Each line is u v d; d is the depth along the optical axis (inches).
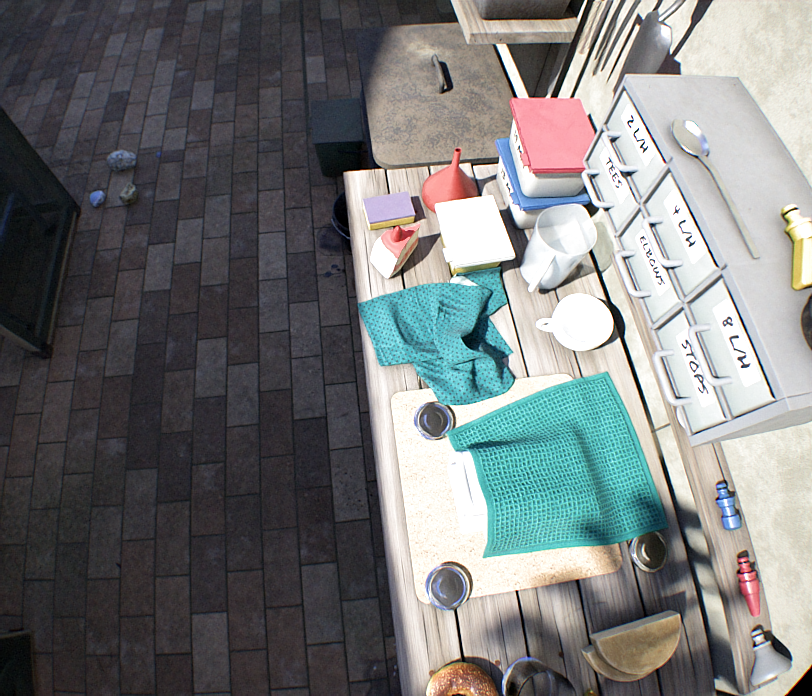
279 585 55.38
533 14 36.34
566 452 30.10
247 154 85.25
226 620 53.57
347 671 51.42
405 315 36.02
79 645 51.60
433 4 106.60
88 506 58.97
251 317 70.96
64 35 103.95
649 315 22.72
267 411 64.74
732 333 17.24
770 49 19.77
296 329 70.13
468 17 36.87
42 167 68.52
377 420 32.61
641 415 32.71
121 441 62.76
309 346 68.95
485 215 36.11
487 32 36.04
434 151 46.37
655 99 21.09
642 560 28.18
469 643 26.69
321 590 55.21
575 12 37.45
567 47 39.27
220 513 58.95
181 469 61.31
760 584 23.17
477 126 47.49
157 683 50.19
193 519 58.58
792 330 15.89
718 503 24.79
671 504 30.02
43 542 56.73
